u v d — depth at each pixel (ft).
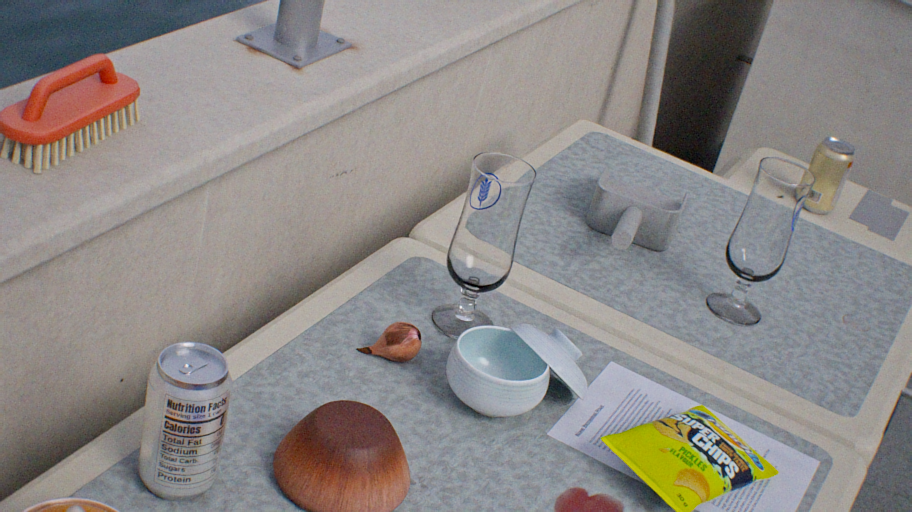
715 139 11.703
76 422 4.252
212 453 3.436
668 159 6.196
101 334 4.164
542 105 7.059
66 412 4.173
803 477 4.230
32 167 3.779
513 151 6.960
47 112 3.812
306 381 4.080
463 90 5.981
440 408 4.116
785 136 8.268
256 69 4.720
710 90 10.647
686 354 4.730
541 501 3.838
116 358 4.306
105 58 3.980
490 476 3.884
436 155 6.028
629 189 5.791
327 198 5.207
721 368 4.701
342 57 4.992
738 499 4.054
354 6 5.493
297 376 4.091
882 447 8.258
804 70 8.057
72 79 3.842
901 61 7.756
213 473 3.493
